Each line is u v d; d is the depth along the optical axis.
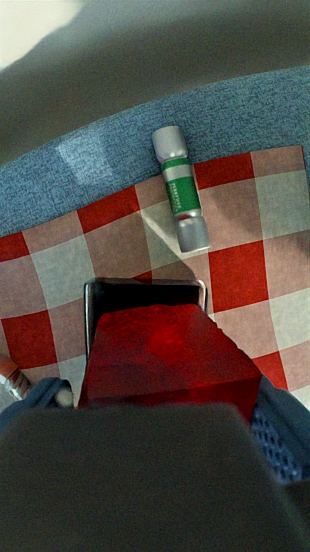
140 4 0.115
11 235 0.122
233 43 0.184
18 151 0.251
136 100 0.247
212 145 0.120
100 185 0.121
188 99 0.116
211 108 0.116
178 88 0.249
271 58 0.224
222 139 0.119
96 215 0.122
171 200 0.113
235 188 0.122
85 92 0.199
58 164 0.119
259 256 0.128
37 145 0.259
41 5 0.090
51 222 0.122
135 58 0.174
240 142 0.120
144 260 0.127
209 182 0.121
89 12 0.110
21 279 0.126
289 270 0.130
